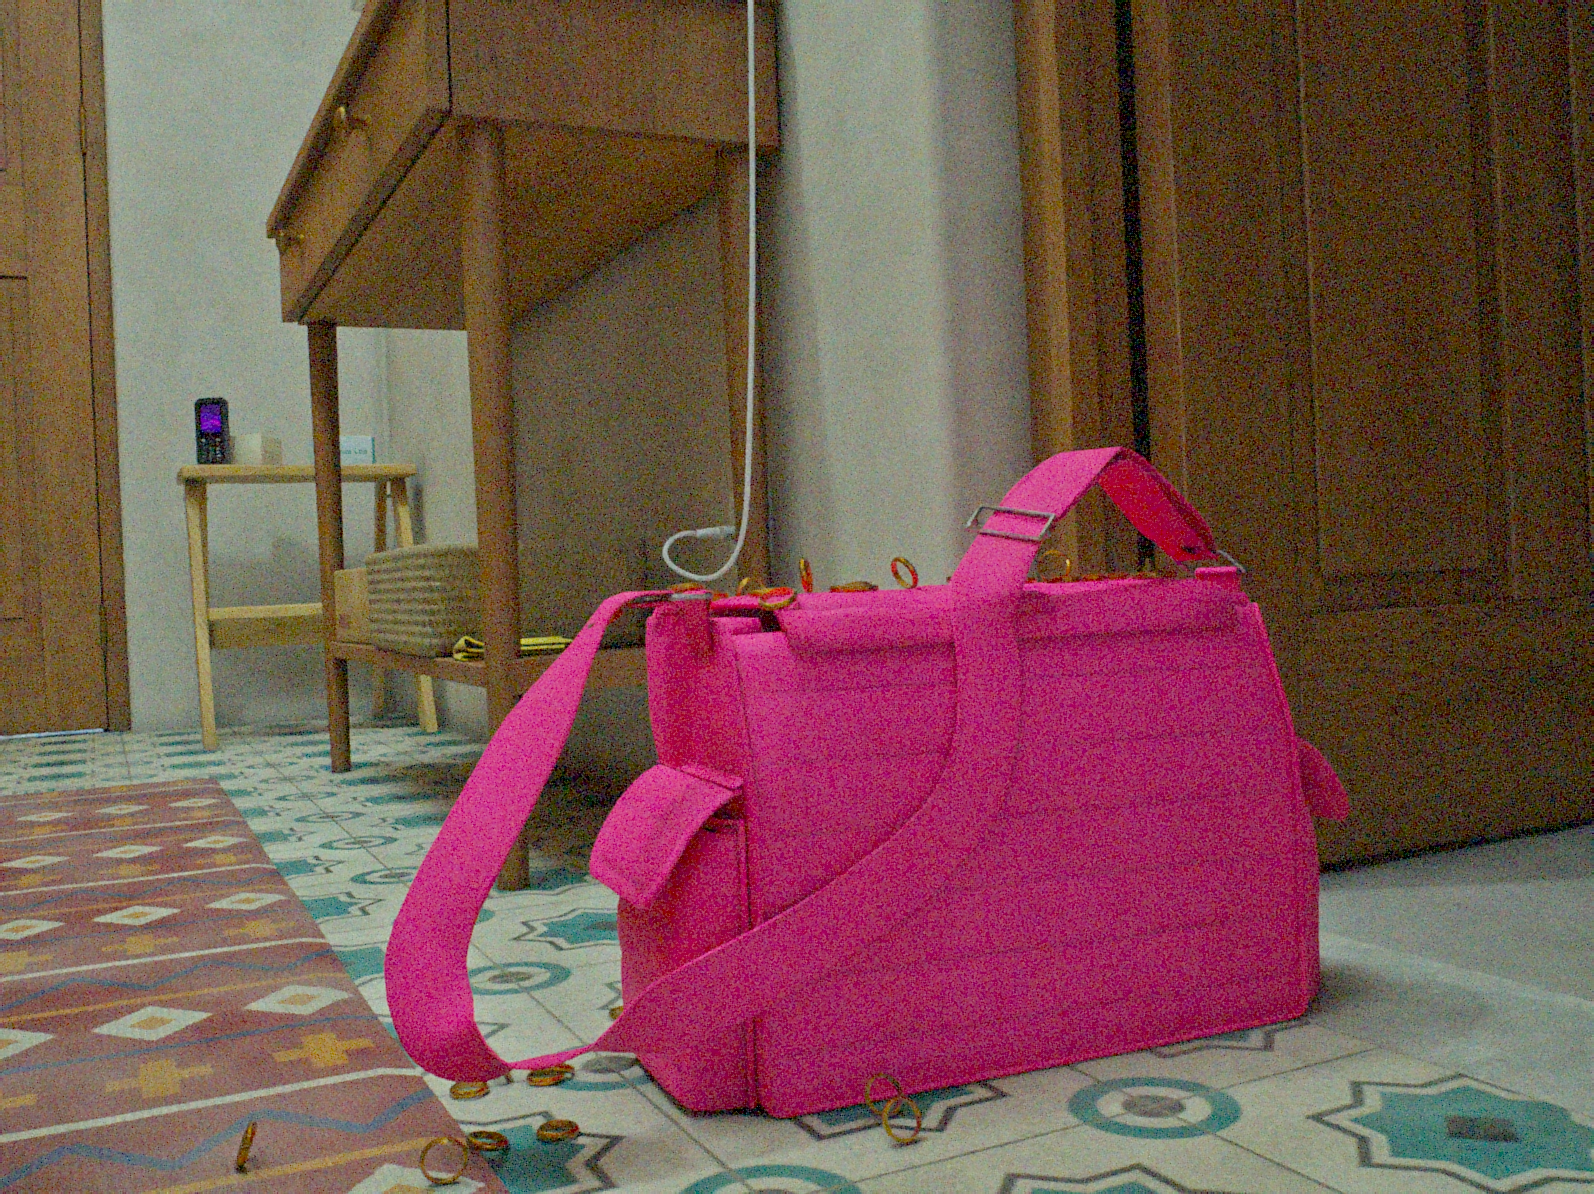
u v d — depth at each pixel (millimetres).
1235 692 783
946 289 1100
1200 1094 687
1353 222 1169
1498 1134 621
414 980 649
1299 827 790
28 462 2829
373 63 1373
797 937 675
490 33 1199
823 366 1267
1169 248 1090
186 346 2896
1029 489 780
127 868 1363
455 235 1595
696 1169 625
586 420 1867
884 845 696
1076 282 1087
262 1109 703
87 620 2867
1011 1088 707
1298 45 1148
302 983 933
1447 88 1220
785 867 681
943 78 1099
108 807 1776
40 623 2836
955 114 1104
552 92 1223
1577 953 892
